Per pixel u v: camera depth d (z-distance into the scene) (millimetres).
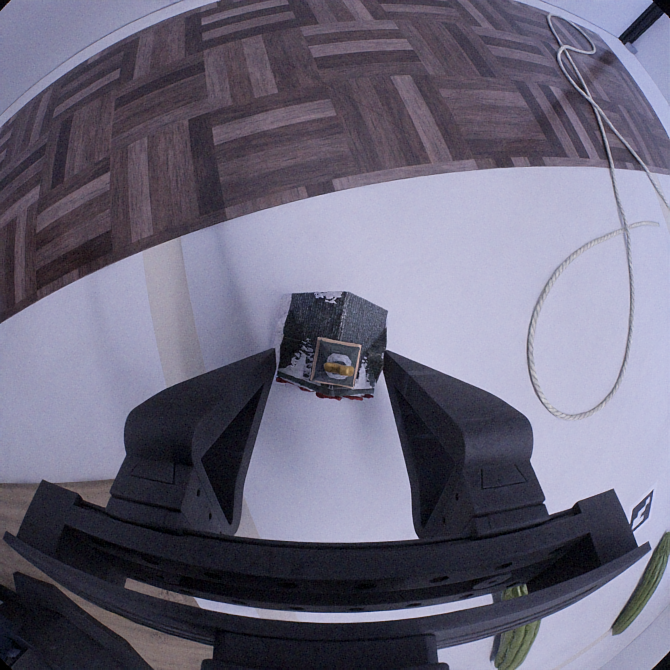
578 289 196
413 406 106
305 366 129
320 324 126
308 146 191
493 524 58
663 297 200
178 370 187
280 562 53
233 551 54
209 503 78
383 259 192
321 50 193
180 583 64
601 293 197
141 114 188
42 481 58
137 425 70
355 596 66
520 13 204
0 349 182
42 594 151
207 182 188
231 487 98
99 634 152
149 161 187
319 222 192
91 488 167
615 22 178
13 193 183
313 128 191
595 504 57
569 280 196
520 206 196
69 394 184
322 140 191
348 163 191
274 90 191
